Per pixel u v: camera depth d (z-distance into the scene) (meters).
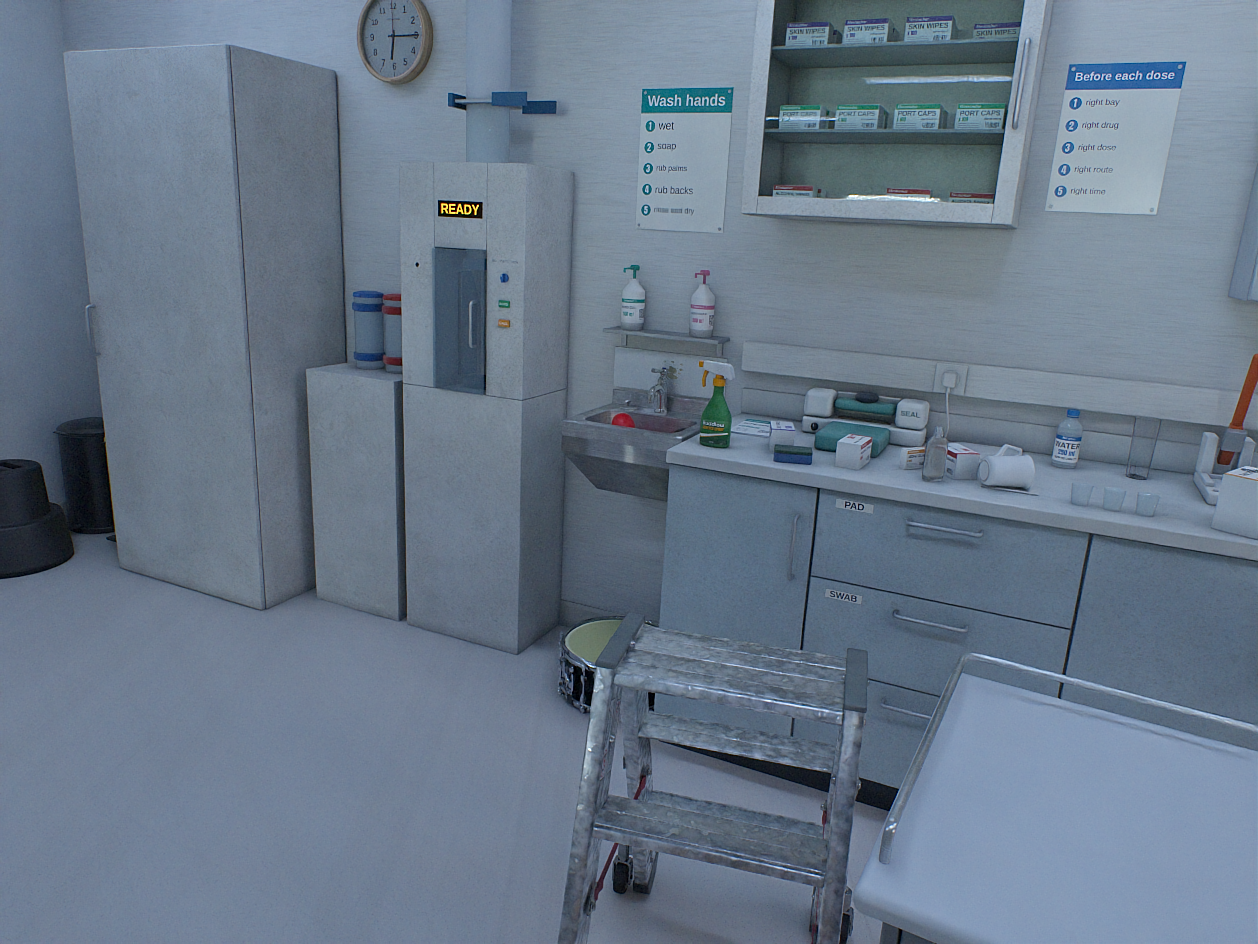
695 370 2.838
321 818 2.165
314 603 3.360
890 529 2.084
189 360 3.141
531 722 2.633
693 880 2.024
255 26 3.305
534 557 3.036
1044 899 0.738
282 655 2.952
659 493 2.737
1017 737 0.982
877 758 2.225
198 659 2.896
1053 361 2.399
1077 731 1.001
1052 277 2.357
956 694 1.069
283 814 2.172
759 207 2.320
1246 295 1.981
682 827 1.391
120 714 2.560
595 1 2.727
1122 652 1.924
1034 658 2.007
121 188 3.099
